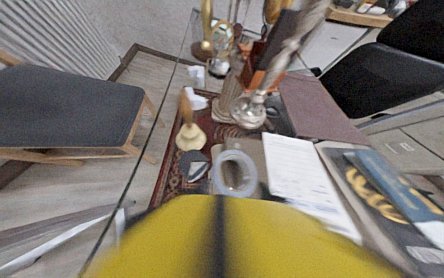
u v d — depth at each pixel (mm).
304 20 175
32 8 751
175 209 57
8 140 441
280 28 304
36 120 477
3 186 721
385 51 723
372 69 750
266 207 60
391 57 711
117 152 896
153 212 80
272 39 319
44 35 727
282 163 314
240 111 327
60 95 545
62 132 471
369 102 773
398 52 701
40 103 512
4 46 704
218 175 211
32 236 351
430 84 655
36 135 453
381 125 1533
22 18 722
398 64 699
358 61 785
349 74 814
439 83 645
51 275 618
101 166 832
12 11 704
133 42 1505
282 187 278
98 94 581
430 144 1254
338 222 269
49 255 639
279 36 320
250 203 64
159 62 1578
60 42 781
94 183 781
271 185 273
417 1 673
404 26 687
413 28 672
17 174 746
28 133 451
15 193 719
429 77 655
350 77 812
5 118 461
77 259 641
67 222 414
